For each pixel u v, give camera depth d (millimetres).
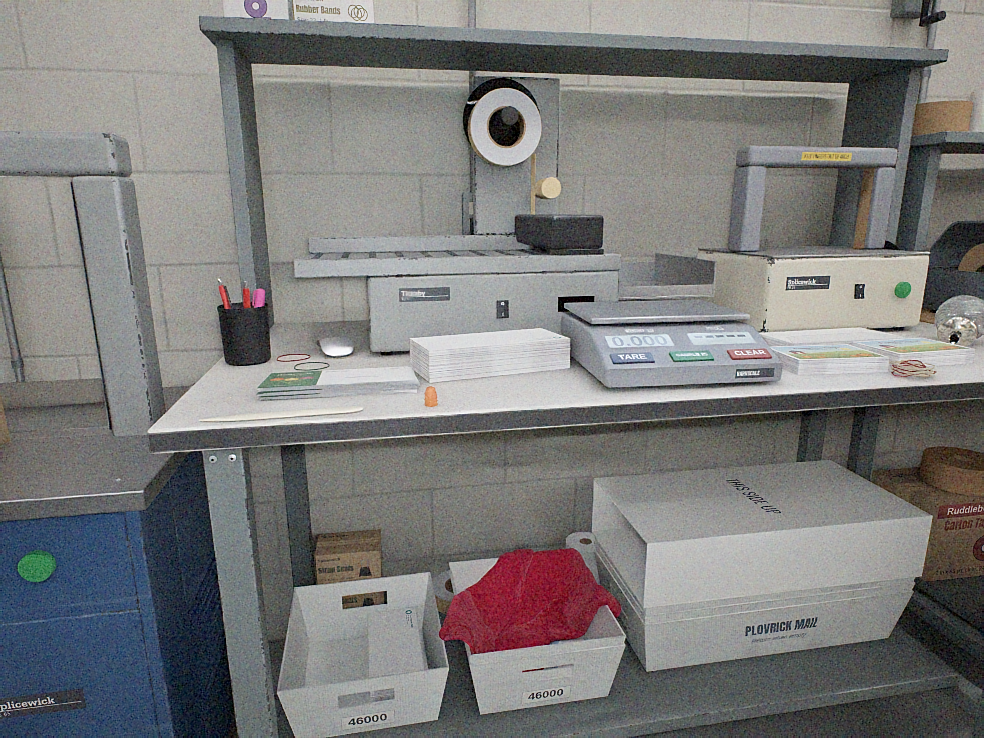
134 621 941
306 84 1410
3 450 1023
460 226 1546
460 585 1454
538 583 1462
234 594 879
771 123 1624
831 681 1284
